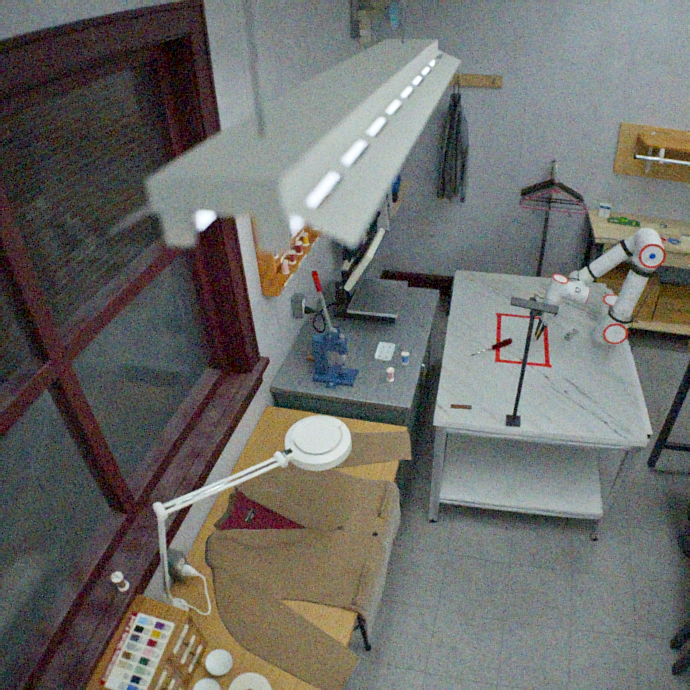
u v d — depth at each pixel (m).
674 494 2.648
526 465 2.628
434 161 3.756
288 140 0.587
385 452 2.020
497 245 4.007
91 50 0.992
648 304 3.528
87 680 1.128
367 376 2.292
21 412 1.057
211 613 1.522
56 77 1.009
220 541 1.728
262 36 1.772
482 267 4.151
